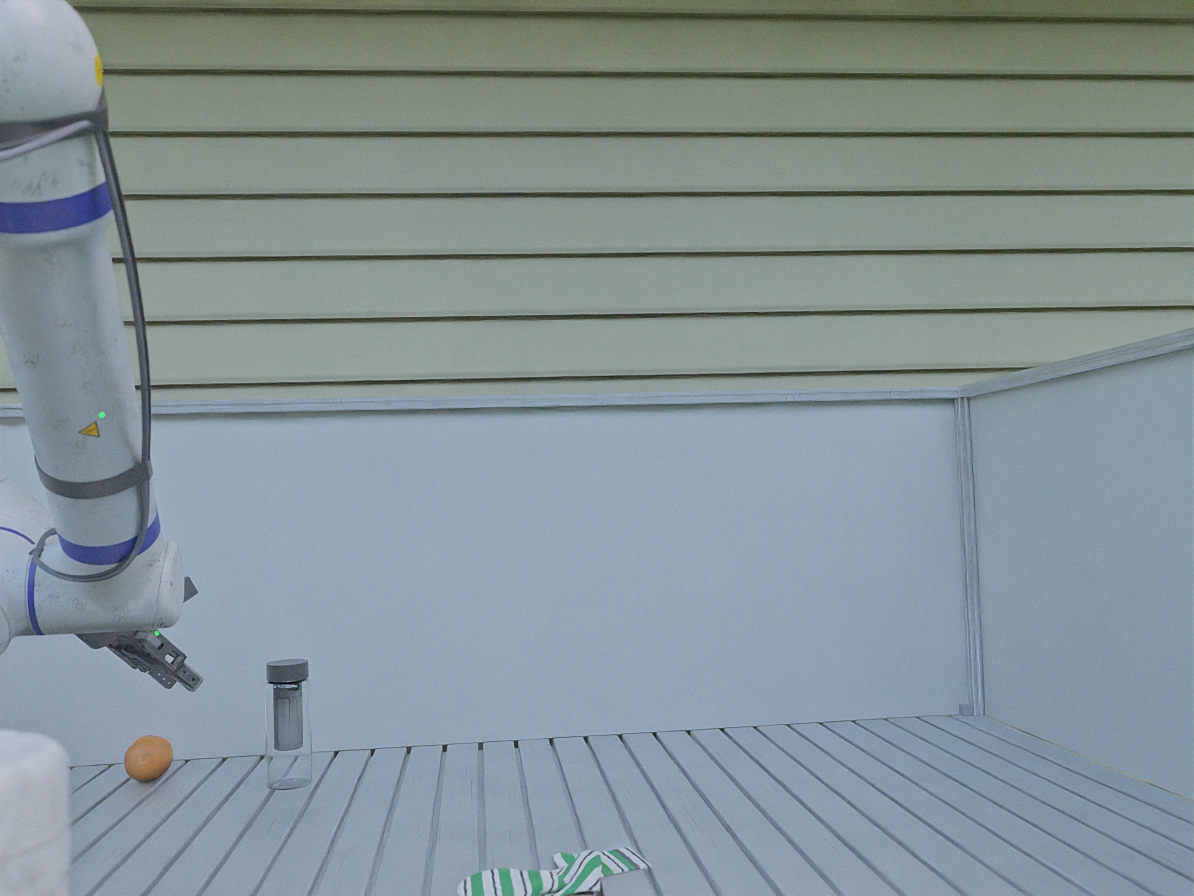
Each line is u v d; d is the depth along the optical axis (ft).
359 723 5.419
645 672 5.615
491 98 6.072
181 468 5.385
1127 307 6.365
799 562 5.752
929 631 5.820
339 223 5.952
